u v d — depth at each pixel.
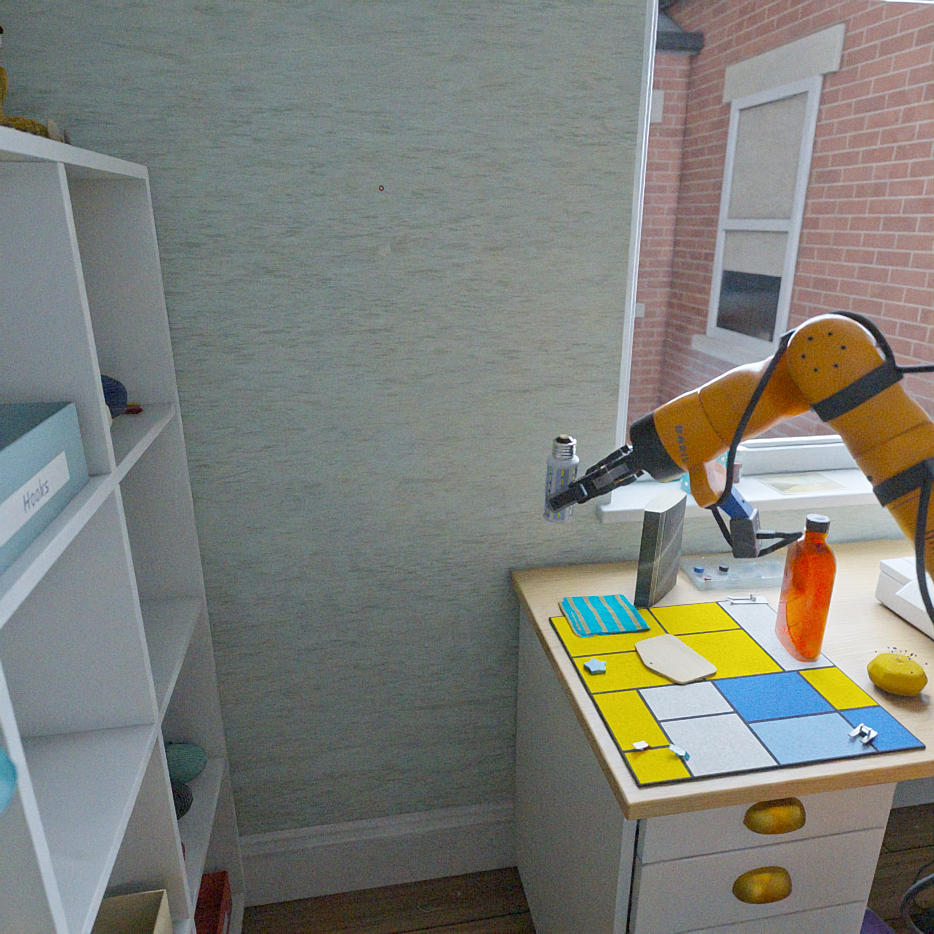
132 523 1.170
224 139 1.052
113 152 1.032
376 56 1.051
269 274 1.123
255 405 1.186
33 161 0.696
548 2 1.068
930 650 1.094
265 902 1.509
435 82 1.076
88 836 0.753
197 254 1.096
